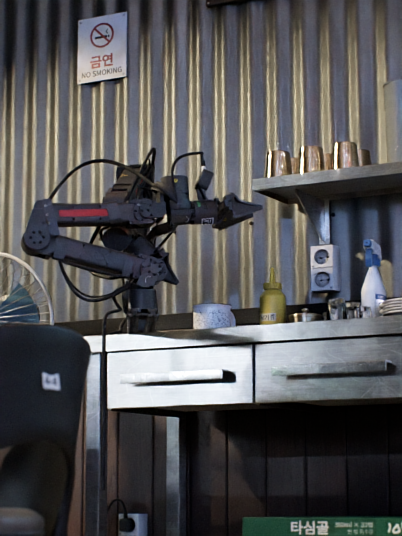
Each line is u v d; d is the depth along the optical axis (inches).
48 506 88.13
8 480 91.10
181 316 148.81
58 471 87.88
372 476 136.08
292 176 136.25
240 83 150.53
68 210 124.76
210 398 125.93
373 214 140.79
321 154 137.12
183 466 144.55
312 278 140.35
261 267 145.70
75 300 155.54
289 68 147.91
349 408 138.28
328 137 144.06
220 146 150.04
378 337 119.28
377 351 119.12
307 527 121.31
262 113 148.57
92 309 154.98
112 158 156.65
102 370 123.85
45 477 89.15
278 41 148.46
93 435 131.95
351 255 141.40
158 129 154.24
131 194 130.76
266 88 148.95
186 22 154.84
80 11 161.19
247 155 148.21
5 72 165.81
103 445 122.62
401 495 134.42
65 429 82.09
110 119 157.42
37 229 123.27
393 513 134.52
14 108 163.64
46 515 88.11
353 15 144.86
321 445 139.08
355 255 141.00
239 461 143.02
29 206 160.61
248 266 146.14
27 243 122.89
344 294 140.82
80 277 155.75
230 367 125.46
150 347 129.30
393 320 118.53
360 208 141.06
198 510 144.36
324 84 145.52
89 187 157.54
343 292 140.85
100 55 158.68
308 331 122.07
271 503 140.65
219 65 151.72
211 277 148.44
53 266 157.58
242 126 149.52
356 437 137.47
